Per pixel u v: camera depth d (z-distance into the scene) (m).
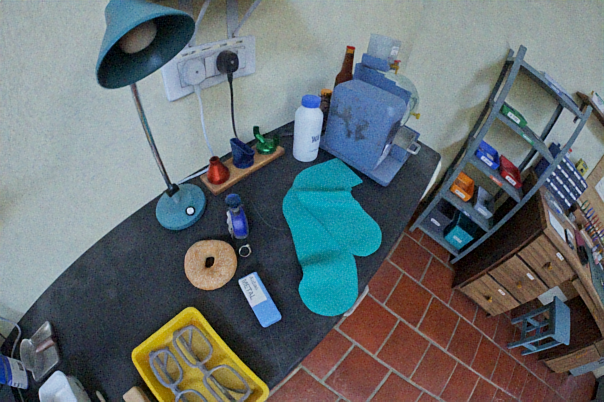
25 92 0.076
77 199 0.235
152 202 0.383
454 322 0.935
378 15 0.546
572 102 0.265
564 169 0.481
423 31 0.820
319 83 0.589
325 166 0.483
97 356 0.171
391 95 0.384
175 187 0.337
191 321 0.251
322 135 0.570
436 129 1.151
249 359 0.233
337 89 0.389
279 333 0.261
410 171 0.508
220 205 0.394
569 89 0.322
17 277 0.124
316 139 0.449
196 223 0.364
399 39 0.770
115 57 0.119
